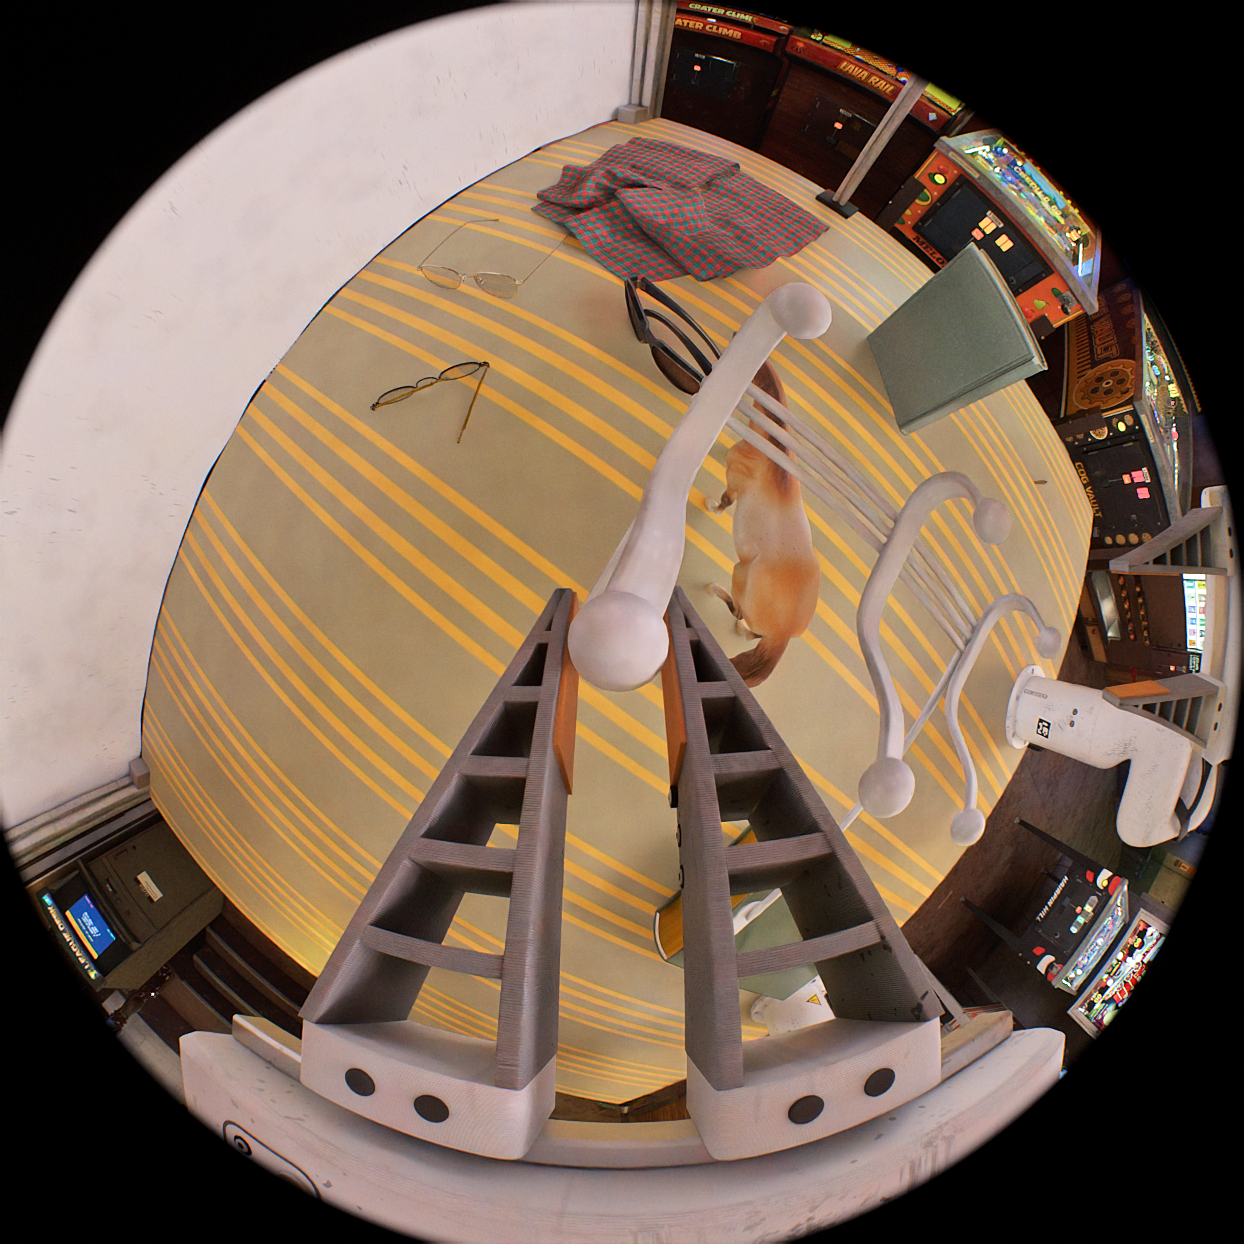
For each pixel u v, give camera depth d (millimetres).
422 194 253
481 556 330
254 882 357
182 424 224
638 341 317
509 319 312
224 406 272
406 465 322
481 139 210
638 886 357
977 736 356
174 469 252
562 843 67
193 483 295
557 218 295
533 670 81
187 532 317
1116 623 831
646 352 318
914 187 321
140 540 242
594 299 311
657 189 261
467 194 288
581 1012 376
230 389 266
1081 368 416
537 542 330
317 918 361
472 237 298
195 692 333
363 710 339
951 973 1351
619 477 327
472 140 205
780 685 344
